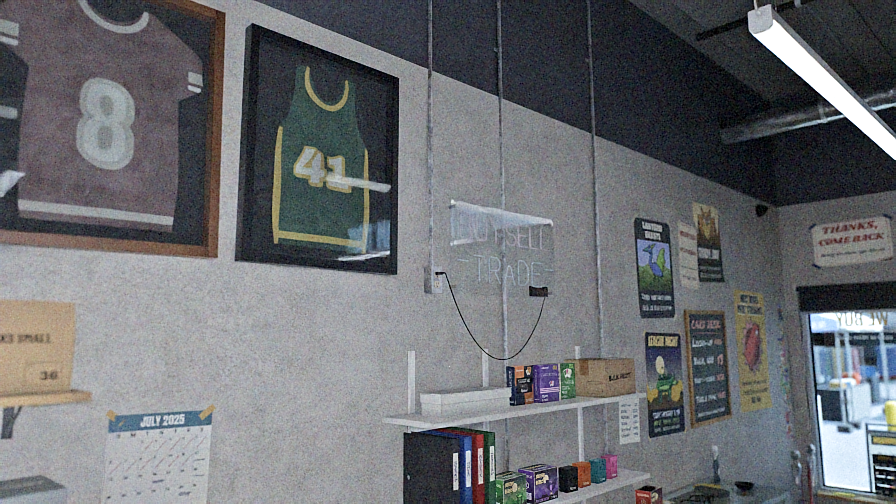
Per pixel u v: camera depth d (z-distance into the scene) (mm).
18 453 1511
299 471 2029
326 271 2181
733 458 4386
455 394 2245
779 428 5067
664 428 3737
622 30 3888
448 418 2178
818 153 5402
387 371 2323
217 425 1857
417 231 2502
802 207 5454
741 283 4819
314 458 2072
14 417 1436
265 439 1958
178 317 1810
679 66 4429
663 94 4202
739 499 4386
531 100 3138
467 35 2843
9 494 1323
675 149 4244
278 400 2003
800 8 4107
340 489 2130
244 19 2058
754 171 5275
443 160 2649
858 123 2731
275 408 1993
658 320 3828
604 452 3270
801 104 4445
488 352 2722
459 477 2134
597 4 3703
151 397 1736
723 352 4428
